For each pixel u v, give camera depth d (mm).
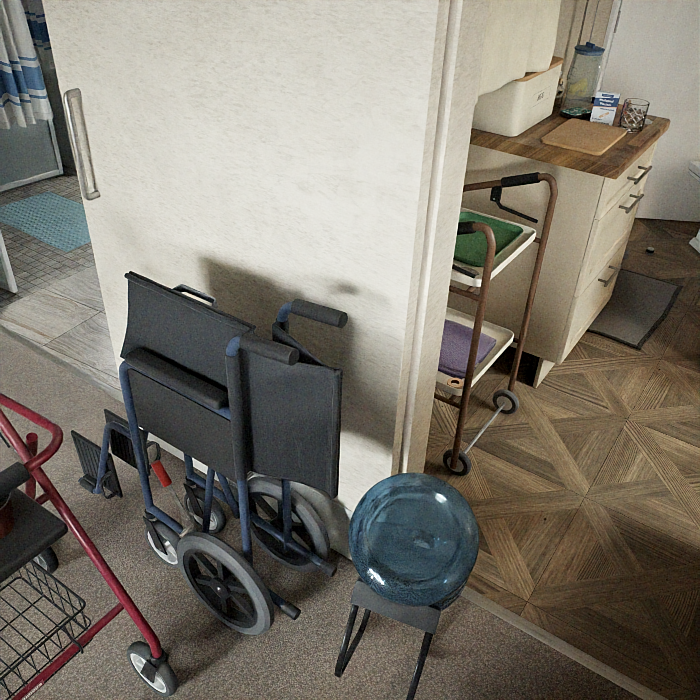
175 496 1670
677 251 3639
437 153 1245
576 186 2178
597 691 1674
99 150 1720
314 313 1310
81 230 3567
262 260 1568
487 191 2363
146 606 1817
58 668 1365
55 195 3908
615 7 3275
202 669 1682
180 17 1368
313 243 1453
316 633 1771
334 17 1175
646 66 3480
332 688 1655
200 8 1329
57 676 1655
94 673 1664
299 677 1674
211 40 1351
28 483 1524
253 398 1374
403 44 1126
